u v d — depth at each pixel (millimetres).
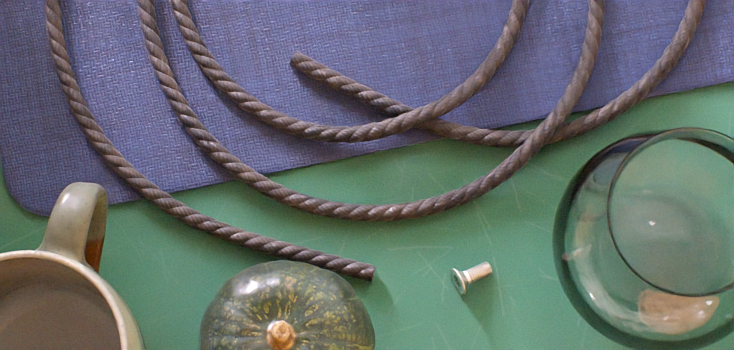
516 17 945
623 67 948
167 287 935
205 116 945
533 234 938
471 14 952
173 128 944
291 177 943
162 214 941
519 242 938
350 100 946
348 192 942
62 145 943
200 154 942
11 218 941
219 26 952
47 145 943
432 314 933
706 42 950
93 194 864
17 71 949
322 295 889
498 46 942
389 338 931
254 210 941
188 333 932
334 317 886
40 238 939
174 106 939
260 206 941
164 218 940
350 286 906
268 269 897
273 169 941
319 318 885
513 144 939
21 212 941
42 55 950
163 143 943
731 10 952
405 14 952
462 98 935
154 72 944
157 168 941
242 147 943
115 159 935
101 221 902
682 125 946
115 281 936
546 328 931
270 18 952
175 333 932
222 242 938
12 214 941
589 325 932
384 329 932
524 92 946
